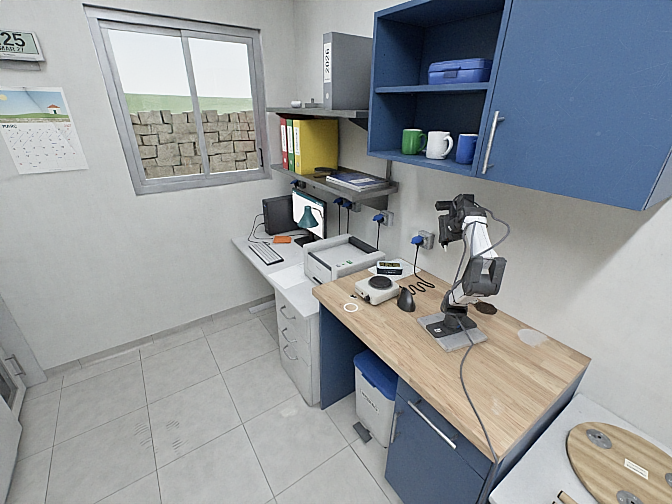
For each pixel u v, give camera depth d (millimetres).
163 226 2127
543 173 810
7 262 1734
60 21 1518
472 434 837
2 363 1779
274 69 2163
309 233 2361
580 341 1108
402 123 1401
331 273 1632
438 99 1309
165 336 2426
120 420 1804
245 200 2393
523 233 1184
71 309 1996
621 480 852
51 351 2018
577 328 1107
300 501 1448
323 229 1987
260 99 2221
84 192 1814
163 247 2177
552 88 750
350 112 1363
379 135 1352
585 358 1085
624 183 683
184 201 2145
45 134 1624
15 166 1613
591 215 994
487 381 989
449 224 1174
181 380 2068
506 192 1201
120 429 1754
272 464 1594
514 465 966
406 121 1411
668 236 860
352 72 1484
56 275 1884
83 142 1730
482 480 902
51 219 1774
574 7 682
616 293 988
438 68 1060
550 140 779
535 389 963
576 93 715
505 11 794
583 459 902
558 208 1066
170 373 2120
